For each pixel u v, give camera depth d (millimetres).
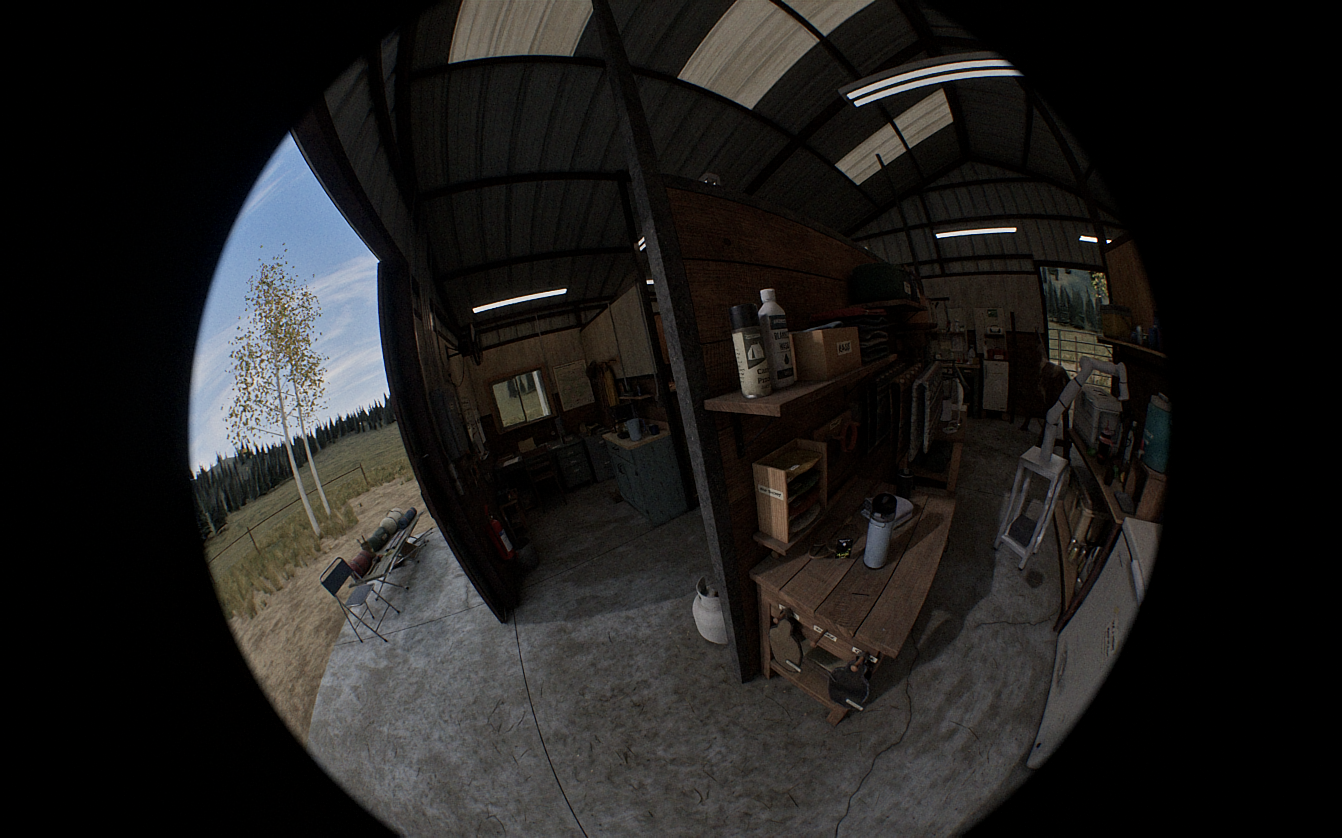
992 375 2561
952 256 2721
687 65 930
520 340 3823
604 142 1611
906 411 1044
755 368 562
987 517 1350
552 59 560
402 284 1103
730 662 1204
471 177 1306
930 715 452
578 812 350
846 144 1942
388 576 2031
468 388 3150
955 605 924
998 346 2538
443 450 1533
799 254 861
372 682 611
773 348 606
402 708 567
